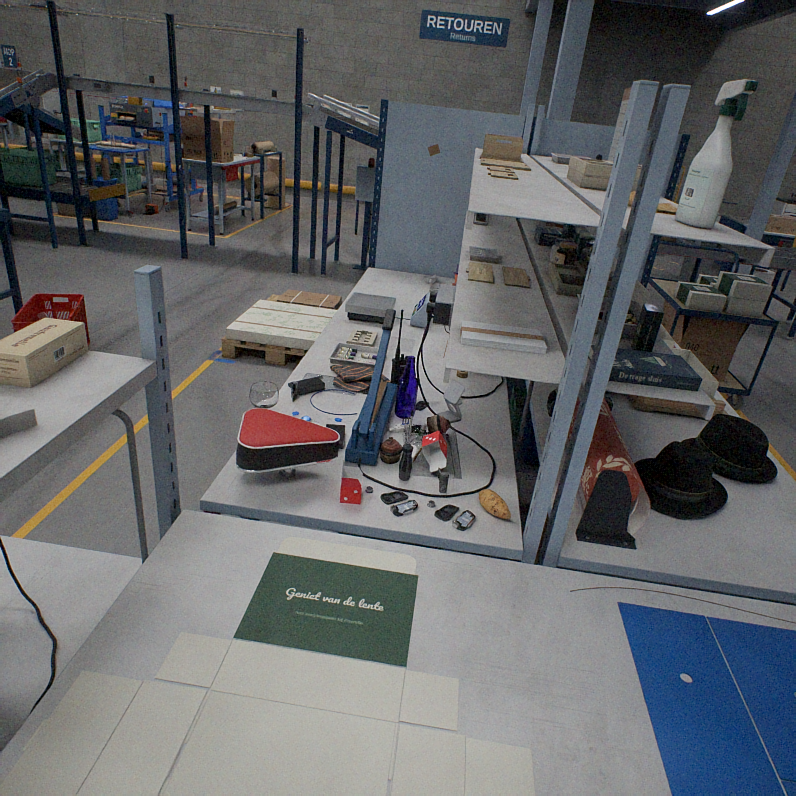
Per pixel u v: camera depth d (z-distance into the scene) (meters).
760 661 1.140
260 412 1.515
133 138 8.571
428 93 10.584
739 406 4.429
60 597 1.358
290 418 1.514
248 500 1.425
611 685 1.059
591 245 2.245
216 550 1.261
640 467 1.737
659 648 1.143
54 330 1.110
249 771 0.859
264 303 4.863
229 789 0.834
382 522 1.403
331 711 0.956
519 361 1.325
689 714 1.018
